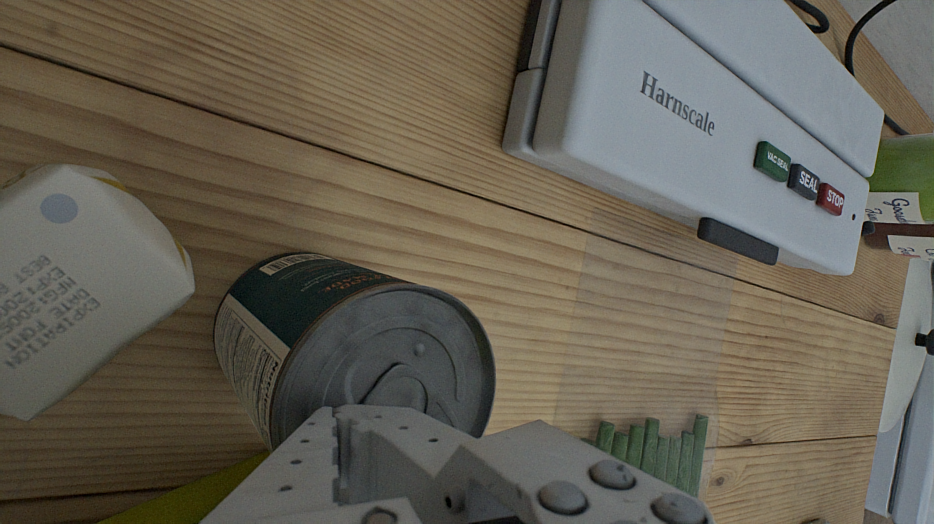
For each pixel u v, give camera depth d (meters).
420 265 0.256
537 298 0.305
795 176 0.349
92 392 0.183
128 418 0.190
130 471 0.192
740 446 0.475
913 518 1.034
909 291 0.847
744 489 0.485
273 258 0.205
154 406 0.194
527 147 0.258
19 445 0.172
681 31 0.277
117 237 0.098
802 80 0.350
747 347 0.462
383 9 0.232
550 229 0.306
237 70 0.199
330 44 0.219
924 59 0.575
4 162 0.163
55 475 0.179
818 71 0.363
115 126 0.179
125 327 0.101
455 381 0.154
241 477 0.202
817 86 0.364
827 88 0.374
